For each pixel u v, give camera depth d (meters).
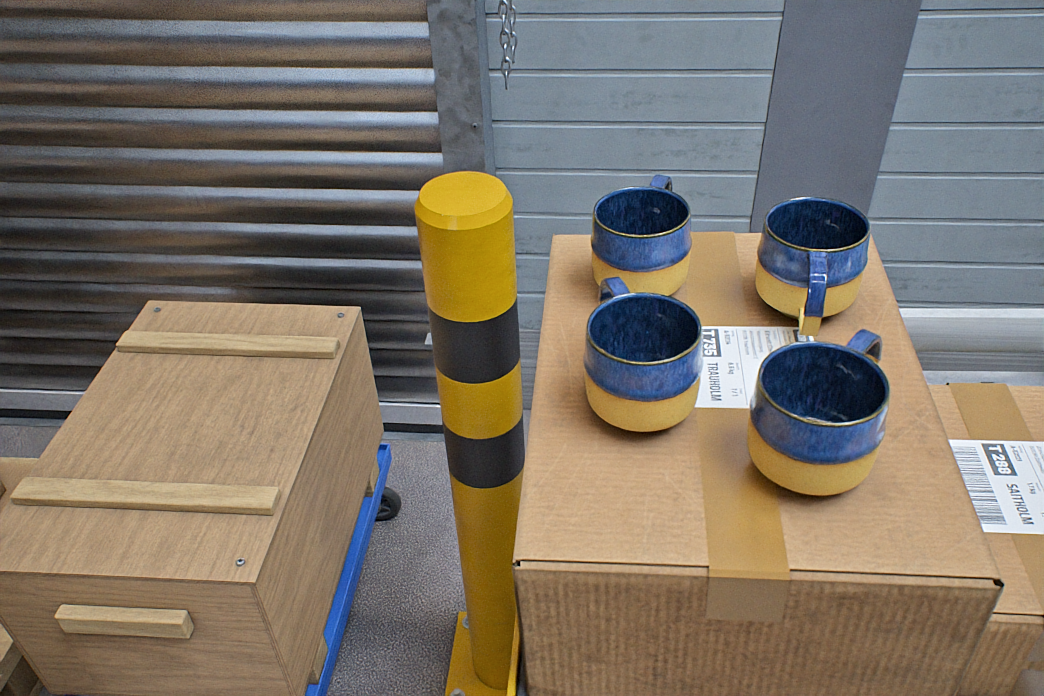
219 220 1.796
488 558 1.373
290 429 1.399
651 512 0.614
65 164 1.738
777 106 1.637
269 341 1.541
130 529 1.258
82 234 1.842
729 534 0.595
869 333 0.620
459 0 1.454
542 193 1.798
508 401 1.184
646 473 0.641
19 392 2.157
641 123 1.685
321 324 1.602
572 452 0.662
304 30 1.526
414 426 2.117
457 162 1.642
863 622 0.592
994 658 0.680
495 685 1.611
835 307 0.732
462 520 1.341
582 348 0.753
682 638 0.623
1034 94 1.588
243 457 1.357
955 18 1.517
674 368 0.613
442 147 1.625
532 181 1.782
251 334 1.586
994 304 1.876
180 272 1.882
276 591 1.261
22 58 1.607
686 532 0.599
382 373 2.019
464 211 0.994
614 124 1.691
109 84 1.622
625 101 1.658
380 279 1.848
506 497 1.295
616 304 0.668
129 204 1.784
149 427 1.414
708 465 0.643
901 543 0.582
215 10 1.517
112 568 1.208
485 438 1.206
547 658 0.655
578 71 1.631
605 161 1.740
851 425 0.553
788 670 0.636
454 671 1.648
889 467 0.632
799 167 1.710
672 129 1.686
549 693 0.685
